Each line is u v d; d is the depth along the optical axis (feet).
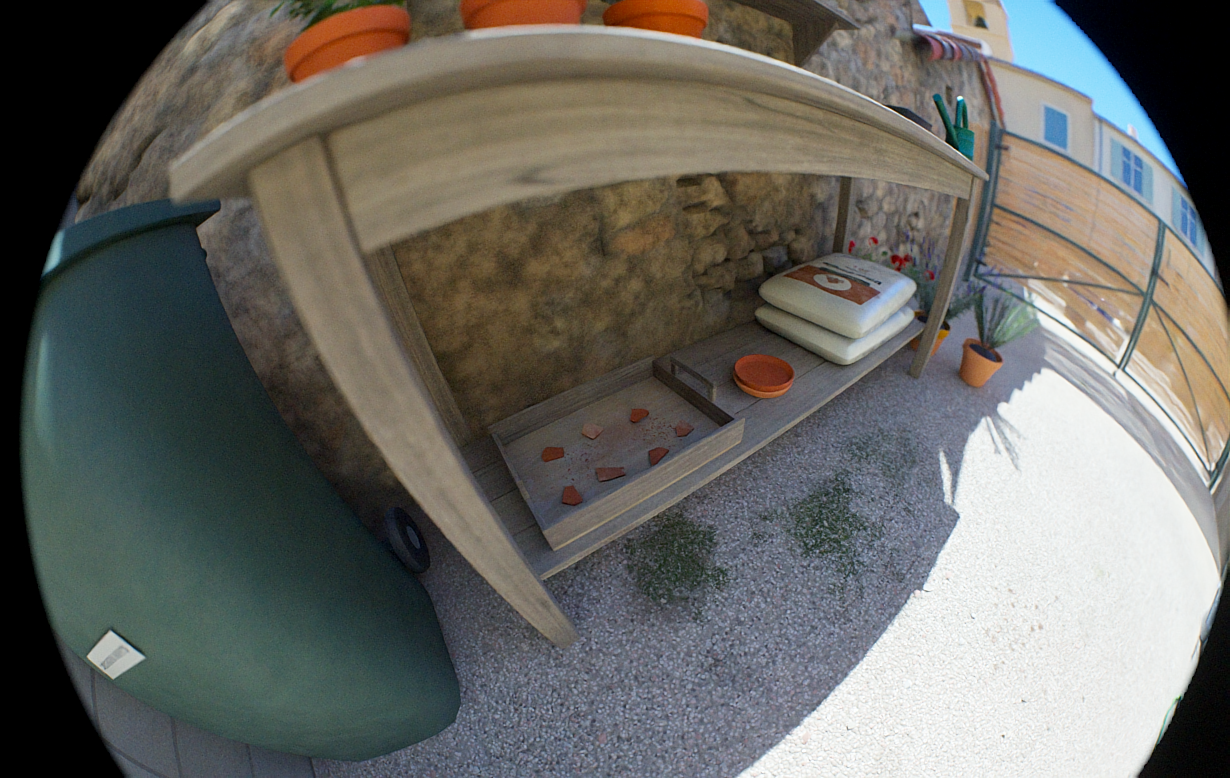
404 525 2.538
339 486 2.637
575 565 2.689
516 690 2.000
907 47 2.639
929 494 2.715
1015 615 1.690
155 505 0.402
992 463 2.811
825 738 1.559
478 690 1.993
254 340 1.631
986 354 3.479
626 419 2.707
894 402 3.673
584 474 2.351
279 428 1.273
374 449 2.668
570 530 1.942
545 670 2.101
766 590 2.377
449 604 2.480
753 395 2.799
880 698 1.648
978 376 3.581
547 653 2.190
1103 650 0.971
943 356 4.324
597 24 1.569
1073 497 2.199
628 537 2.834
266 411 1.183
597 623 2.335
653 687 1.980
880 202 4.655
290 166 0.368
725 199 3.150
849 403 3.730
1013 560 2.025
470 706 1.904
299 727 0.882
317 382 2.099
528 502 2.014
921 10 2.033
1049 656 1.301
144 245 0.320
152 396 0.438
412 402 0.814
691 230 3.196
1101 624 1.152
